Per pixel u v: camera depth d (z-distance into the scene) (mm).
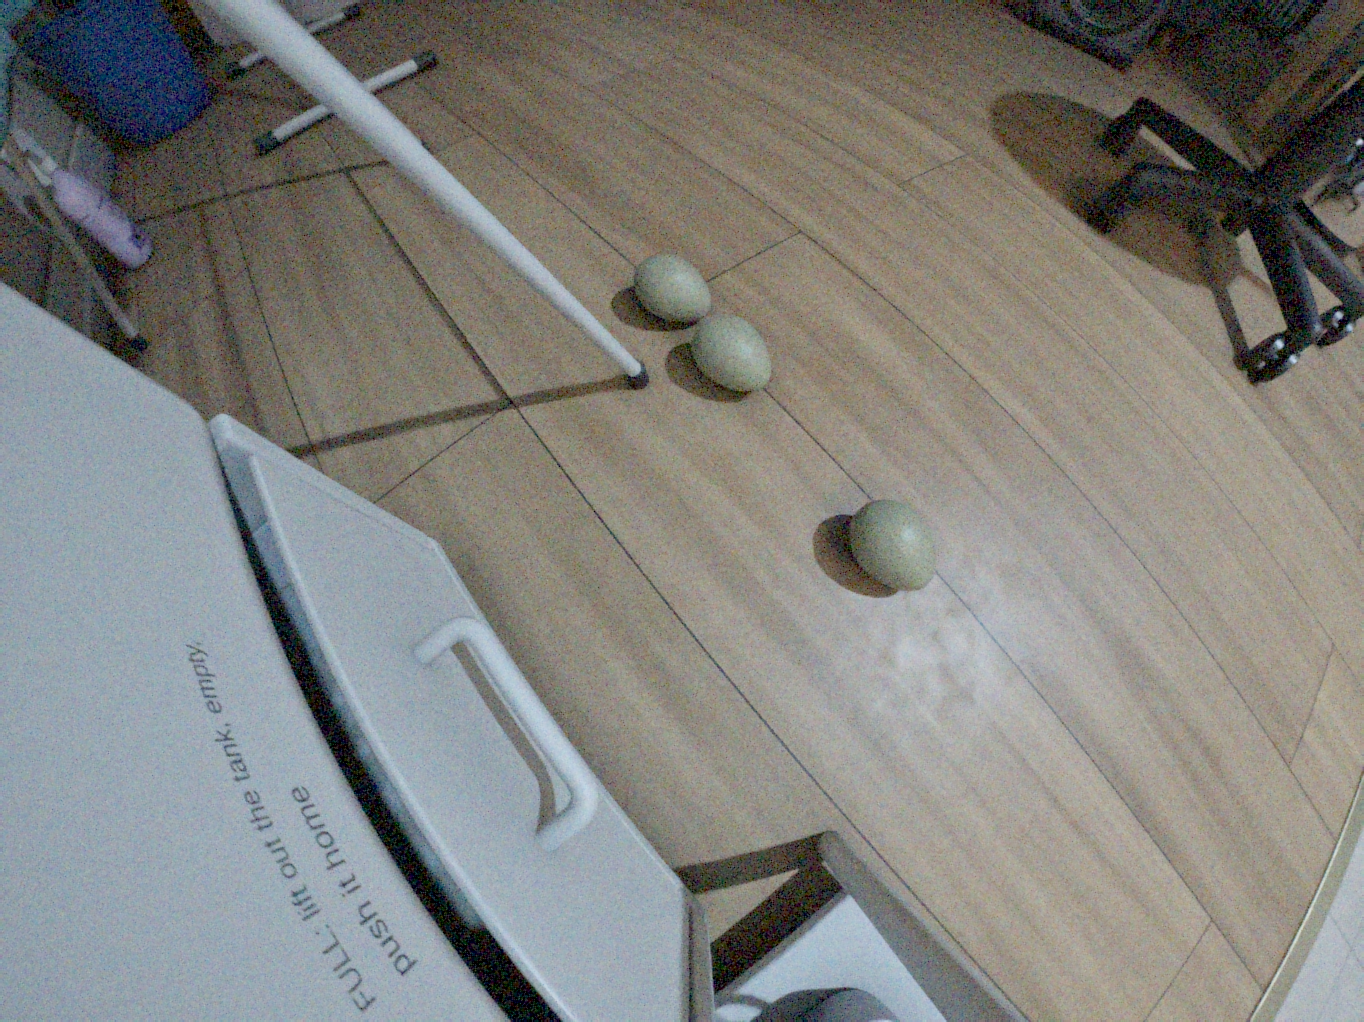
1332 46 519
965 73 672
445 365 421
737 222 490
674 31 672
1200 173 441
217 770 71
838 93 607
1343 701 331
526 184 510
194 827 59
